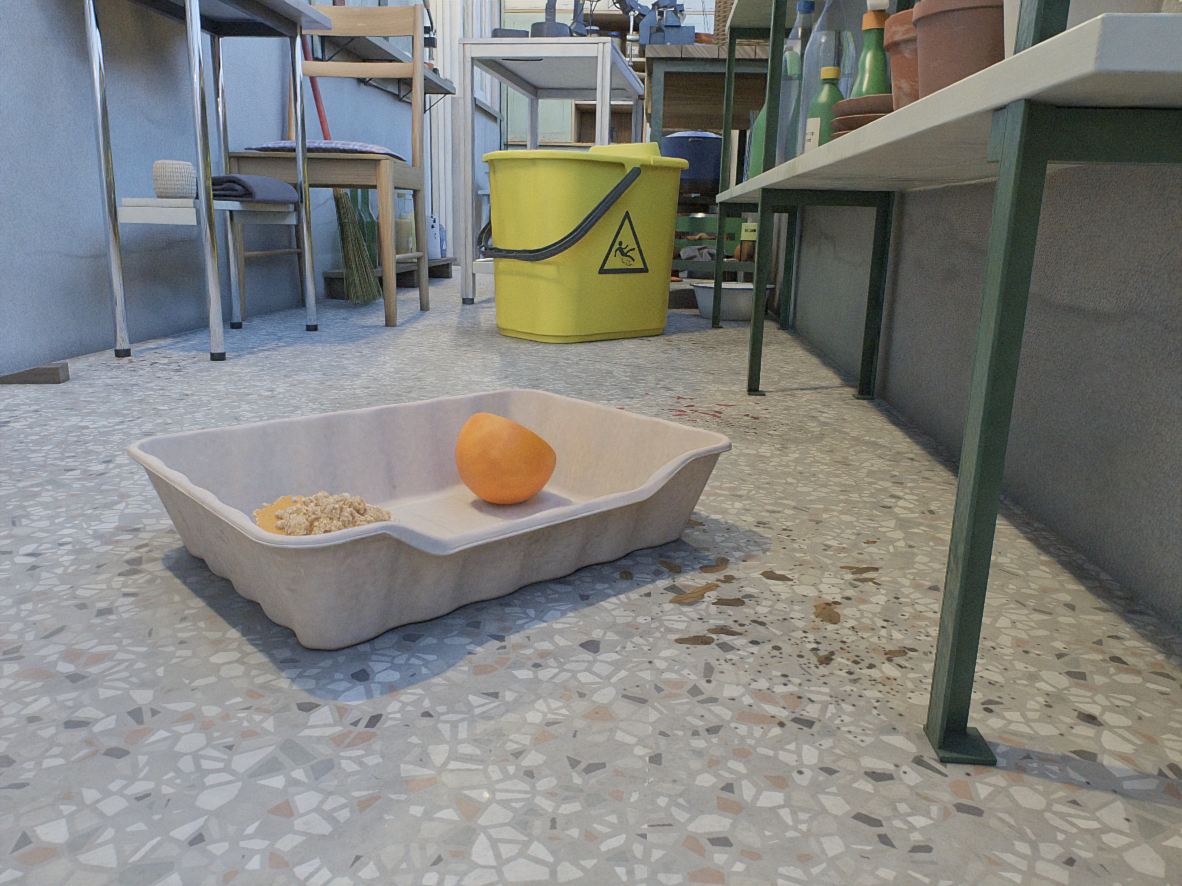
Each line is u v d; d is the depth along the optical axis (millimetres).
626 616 645
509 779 454
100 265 1771
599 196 2017
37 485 914
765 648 602
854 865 399
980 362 443
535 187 1976
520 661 576
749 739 495
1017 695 549
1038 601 690
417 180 2538
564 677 557
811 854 405
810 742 493
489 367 1710
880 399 1490
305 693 530
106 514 832
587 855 401
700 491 782
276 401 1351
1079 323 816
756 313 1486
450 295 3271
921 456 1122
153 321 1967
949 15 646
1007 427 457
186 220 1652
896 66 800
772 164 1428
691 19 5839
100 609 635
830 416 1346
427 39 3832
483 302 3031
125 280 1857
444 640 601
